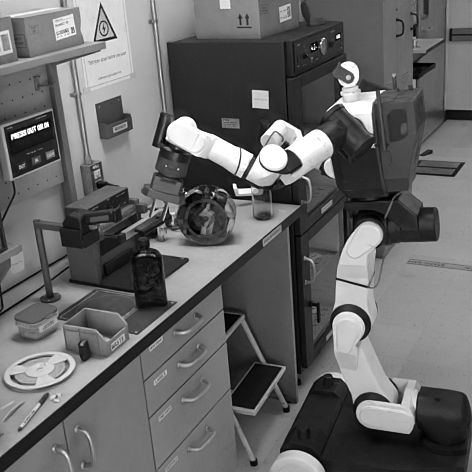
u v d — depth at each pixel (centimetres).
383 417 270.8
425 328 385.7
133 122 302.0
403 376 346.6
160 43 313.1
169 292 236.1
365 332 264.3
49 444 183.9
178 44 308.0
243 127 307.9
